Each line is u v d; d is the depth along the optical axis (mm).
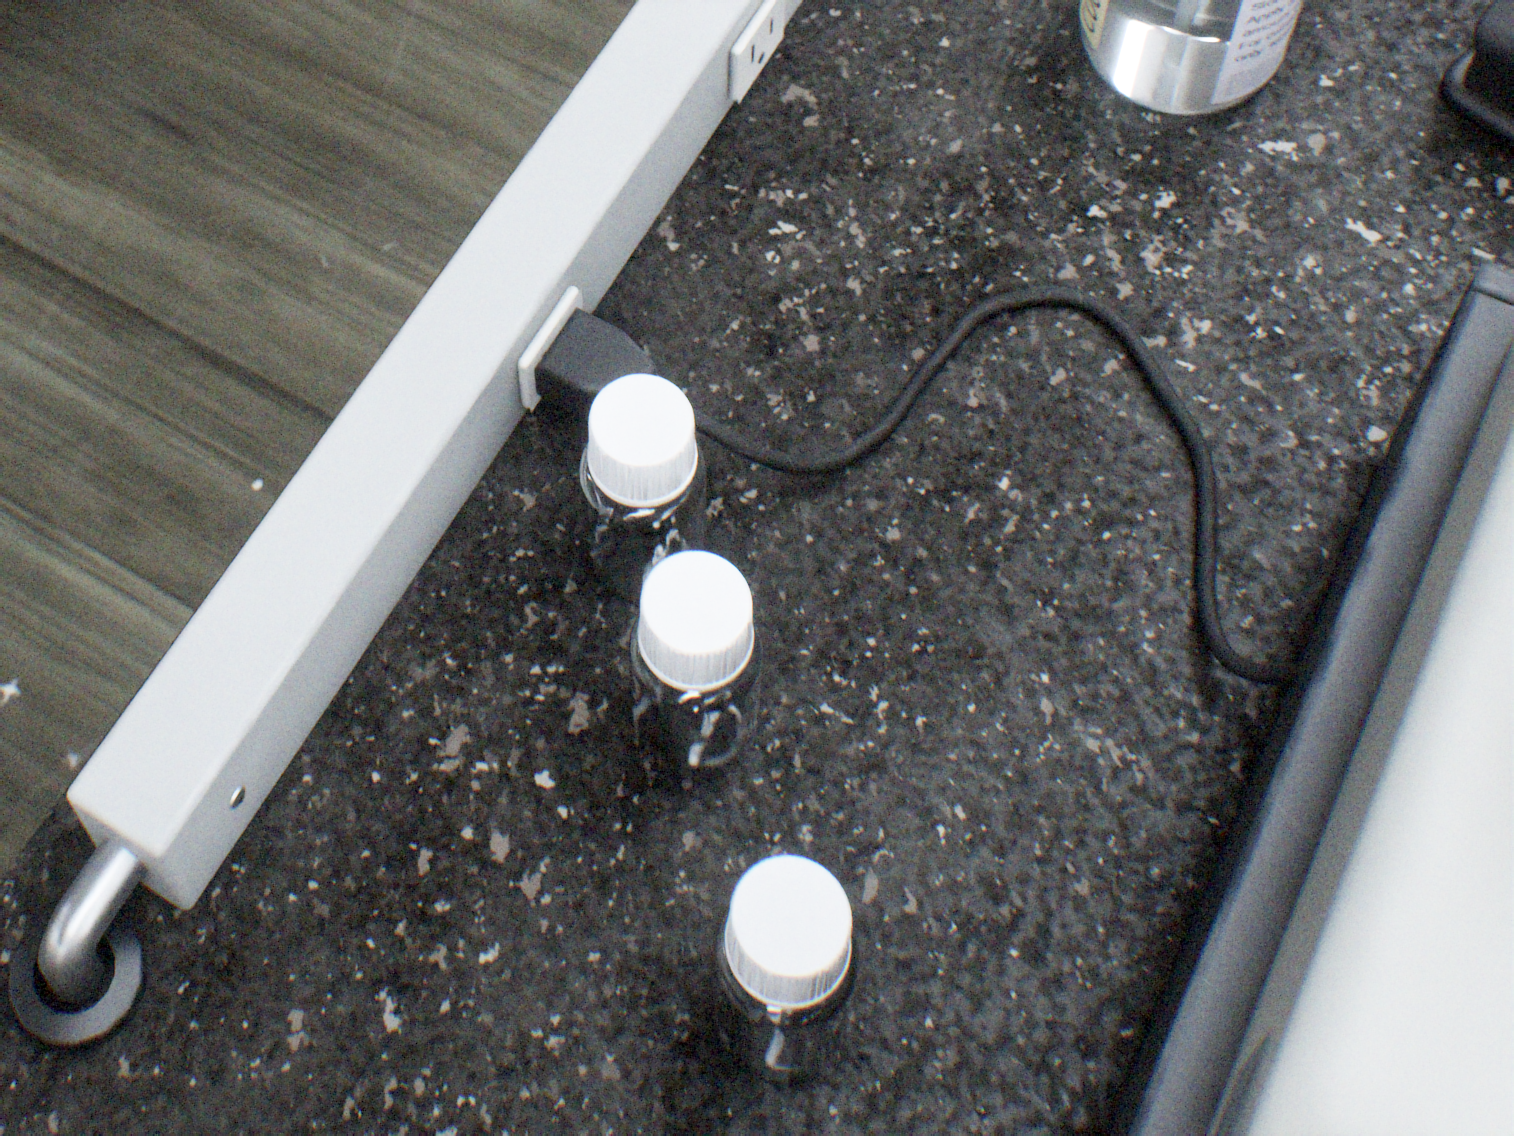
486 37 2019
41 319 1875
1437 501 609
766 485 745
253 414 1809
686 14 798
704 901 667
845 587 722
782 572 726
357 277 1879
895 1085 634
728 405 763
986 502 736
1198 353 763
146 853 638
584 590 727
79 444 1804
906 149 820
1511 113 799
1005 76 836
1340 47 833
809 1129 628
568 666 712
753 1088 636
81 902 644
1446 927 455
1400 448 641
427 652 718
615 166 761
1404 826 469
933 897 663
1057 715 693
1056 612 712
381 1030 652
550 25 2022
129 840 639
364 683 714
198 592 1722
